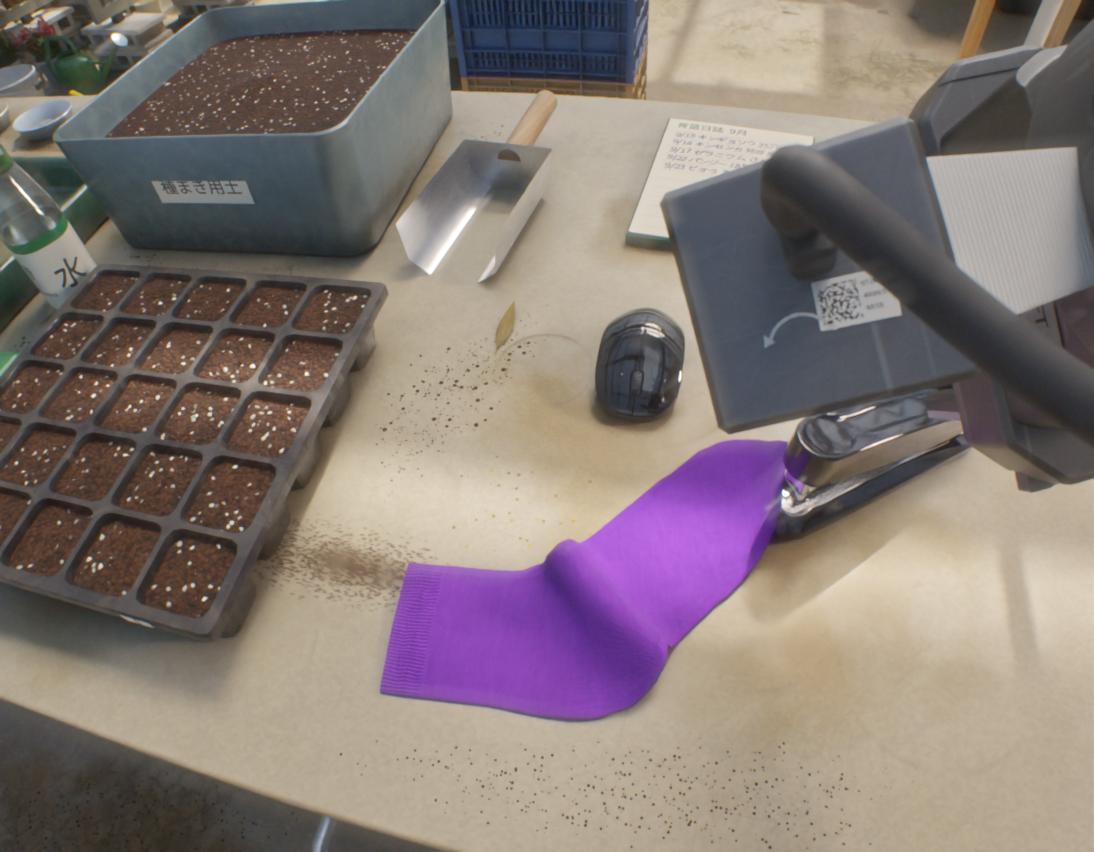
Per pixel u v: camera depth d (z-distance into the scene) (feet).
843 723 1.124
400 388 1.673
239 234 1.995
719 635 1.243
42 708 1.211
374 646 1.272
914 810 1.025
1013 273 0.325
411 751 1.147
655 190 2.055
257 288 1.725
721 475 1.450
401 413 1.621
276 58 2.224
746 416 0.362
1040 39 1.772
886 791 1.047
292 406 1.469
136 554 1.252
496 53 6.332
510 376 1.672
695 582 1.303
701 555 1.338
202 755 1.152
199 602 1.188
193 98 2.092
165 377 1.523
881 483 1.373
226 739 1.170
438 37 2.196
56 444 1.440
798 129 2.330
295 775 1.127
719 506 1.404
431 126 2.296
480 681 1.211
